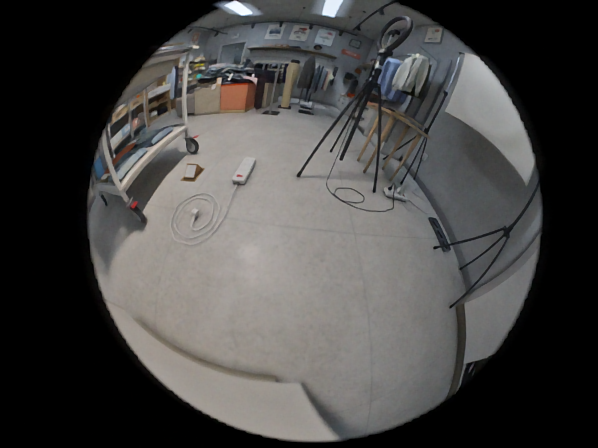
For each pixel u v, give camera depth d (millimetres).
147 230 323
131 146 275
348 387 205
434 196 1100
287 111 1830
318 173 861
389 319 405
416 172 1270
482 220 546
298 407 67
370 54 1966
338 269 507
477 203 604
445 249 757
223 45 1261
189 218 451
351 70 2646
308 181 785
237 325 295
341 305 420
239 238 479
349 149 1281
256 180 689
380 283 503
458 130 690
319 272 482
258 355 250
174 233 387
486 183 496
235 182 624
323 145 1173
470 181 668
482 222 544
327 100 3537
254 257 453
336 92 3306
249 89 1286
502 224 334
